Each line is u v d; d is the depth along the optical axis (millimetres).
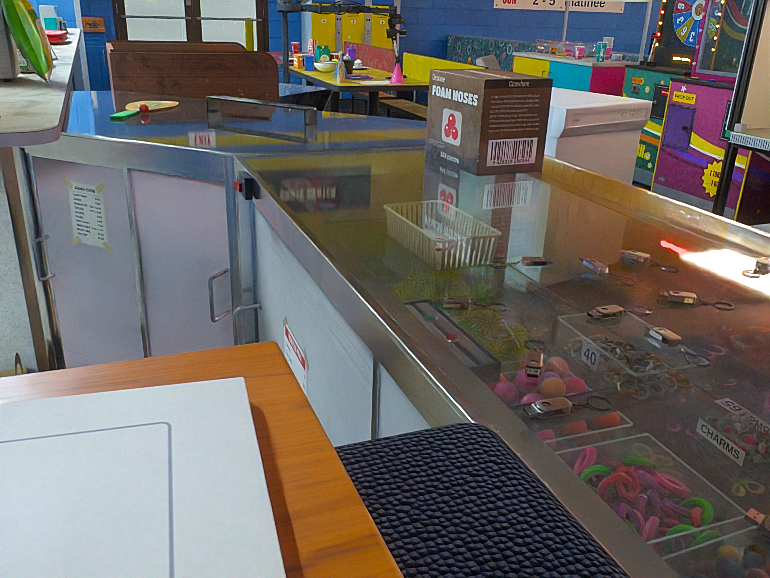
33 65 1967
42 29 1986
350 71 5398
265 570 114
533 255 3244
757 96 3391
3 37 2011
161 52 2380
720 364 2719
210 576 112
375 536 131
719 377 2621
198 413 156
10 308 1810
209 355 195
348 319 791
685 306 3248
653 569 398
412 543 281
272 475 146
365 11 4578
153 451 143
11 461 138
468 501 306
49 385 177
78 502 128
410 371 629
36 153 1614
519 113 1270
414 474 323
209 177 1439
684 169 4693
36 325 1970
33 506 126
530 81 1256
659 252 3971
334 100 5854
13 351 1853
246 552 118
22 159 1633
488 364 855
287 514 135
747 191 4303
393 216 1359
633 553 409
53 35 3572
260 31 8705
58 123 1460
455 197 1889
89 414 154
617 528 428
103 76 7728
